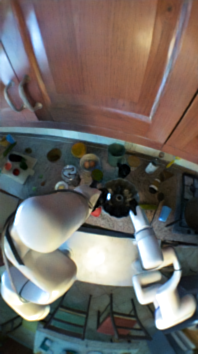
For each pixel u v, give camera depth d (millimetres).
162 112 212
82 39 103
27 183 877
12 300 147
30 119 345
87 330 954
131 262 784
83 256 813
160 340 542
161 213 743
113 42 103
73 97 243
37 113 312
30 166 907
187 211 713
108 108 259
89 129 345
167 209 721
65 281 124
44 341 373
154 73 141
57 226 119
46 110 295
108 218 778
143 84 169
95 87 204
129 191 818
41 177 879
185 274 1245
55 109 288
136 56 119
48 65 158
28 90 224
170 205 787
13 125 394
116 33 85
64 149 967
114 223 766
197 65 84
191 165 780
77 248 835
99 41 104
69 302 1192
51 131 911
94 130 344
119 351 363
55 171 902
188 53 74
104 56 133
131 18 52
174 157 748
